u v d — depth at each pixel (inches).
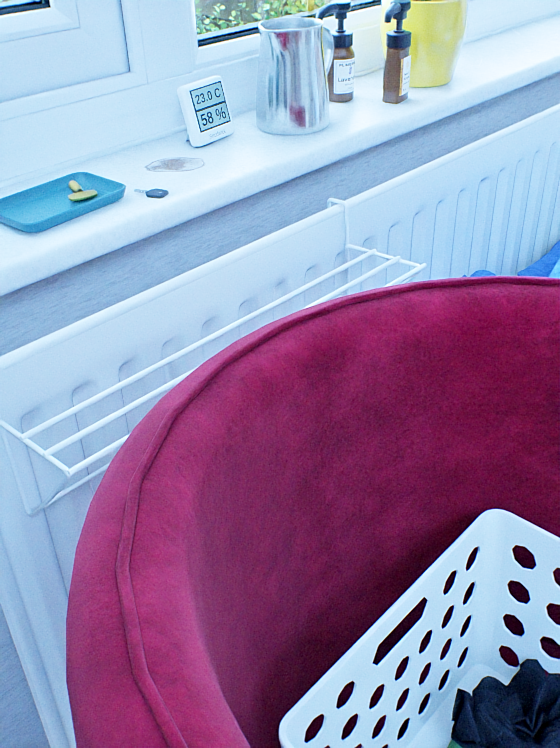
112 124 32.78
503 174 42.25
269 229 34.79
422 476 25.84
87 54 31.30
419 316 23.14
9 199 27.93
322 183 36.29
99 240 26.36
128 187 29.65
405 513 26.44
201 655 13.81
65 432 26.07
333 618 26.92
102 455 21.74
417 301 23.28
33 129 30.27
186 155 32.57
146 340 27.21
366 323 22.68
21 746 35.66
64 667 30.59
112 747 12.10
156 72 33.41
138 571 14.74
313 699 19.86
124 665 13.03
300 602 25.07
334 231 32.89
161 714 12.09
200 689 12.95
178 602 14.59
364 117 36.43
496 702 24.00
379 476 25.24
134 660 12.89
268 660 23.82
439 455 25.59
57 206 27.82
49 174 31.06
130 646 13.16
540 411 24.71
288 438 21.78
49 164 31.33
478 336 23.50
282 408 21.08
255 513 21.08
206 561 17.58
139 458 17.43
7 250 25.22
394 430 24.48
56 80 30.75
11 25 28.81
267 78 33.56
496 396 24.58
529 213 46.48
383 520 26.27
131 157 32.53
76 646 13.86
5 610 27.51
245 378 20.27
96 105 31.89
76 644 13.89
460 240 41.42
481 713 22.86
